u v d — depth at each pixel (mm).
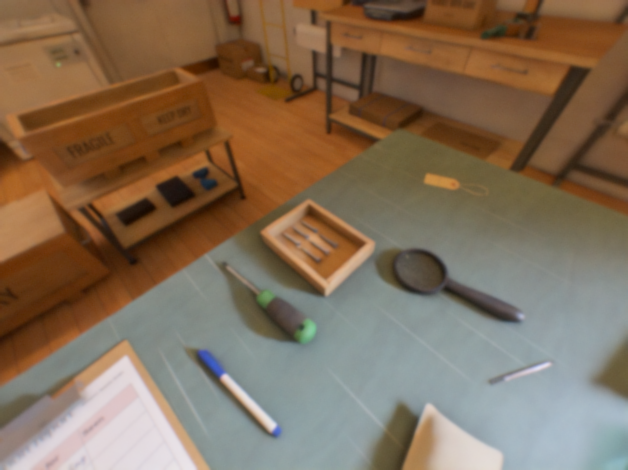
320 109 2848
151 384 335
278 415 311
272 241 448
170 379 340
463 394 319
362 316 387
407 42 1565
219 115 2833
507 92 1916
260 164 2208
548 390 319
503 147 1923
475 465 259
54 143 1087
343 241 475
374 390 325
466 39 1327
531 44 1203
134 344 371
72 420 312
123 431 303
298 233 491
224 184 1810
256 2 3147
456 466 256
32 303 1295
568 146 1839
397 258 437
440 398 317
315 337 369
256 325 383
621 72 1498
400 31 1523
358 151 2288
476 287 412
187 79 1421
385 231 494
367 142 2379
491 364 340
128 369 347
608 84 1557
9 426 299
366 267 443
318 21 2695
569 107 1728
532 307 388
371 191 570
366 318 385
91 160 1208
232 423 308
